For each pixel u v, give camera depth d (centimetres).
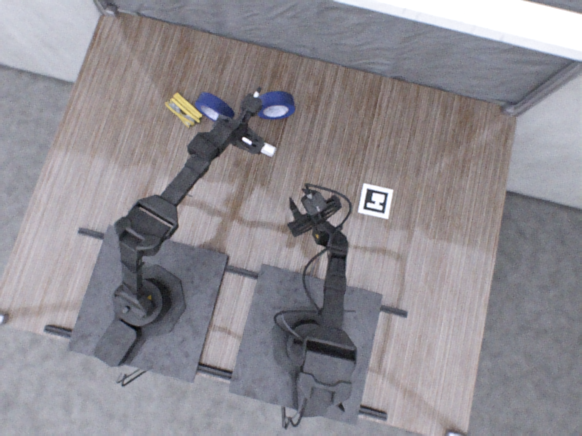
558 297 210.7
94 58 130.3
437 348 117.8
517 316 208.5
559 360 205.4
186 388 198.5
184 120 126.1
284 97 117.5
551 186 199.2
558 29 36.1
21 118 219.6
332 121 128.8
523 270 212.6
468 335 118.7
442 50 113.2
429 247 122.8
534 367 204.5
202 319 114.9
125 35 131.9
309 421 197.4
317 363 70.8
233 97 129.3
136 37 131.9
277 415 197.5
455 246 123.0
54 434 193.5
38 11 157.8
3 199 211.9
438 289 120.7
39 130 218.7
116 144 125.7
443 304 120.0
